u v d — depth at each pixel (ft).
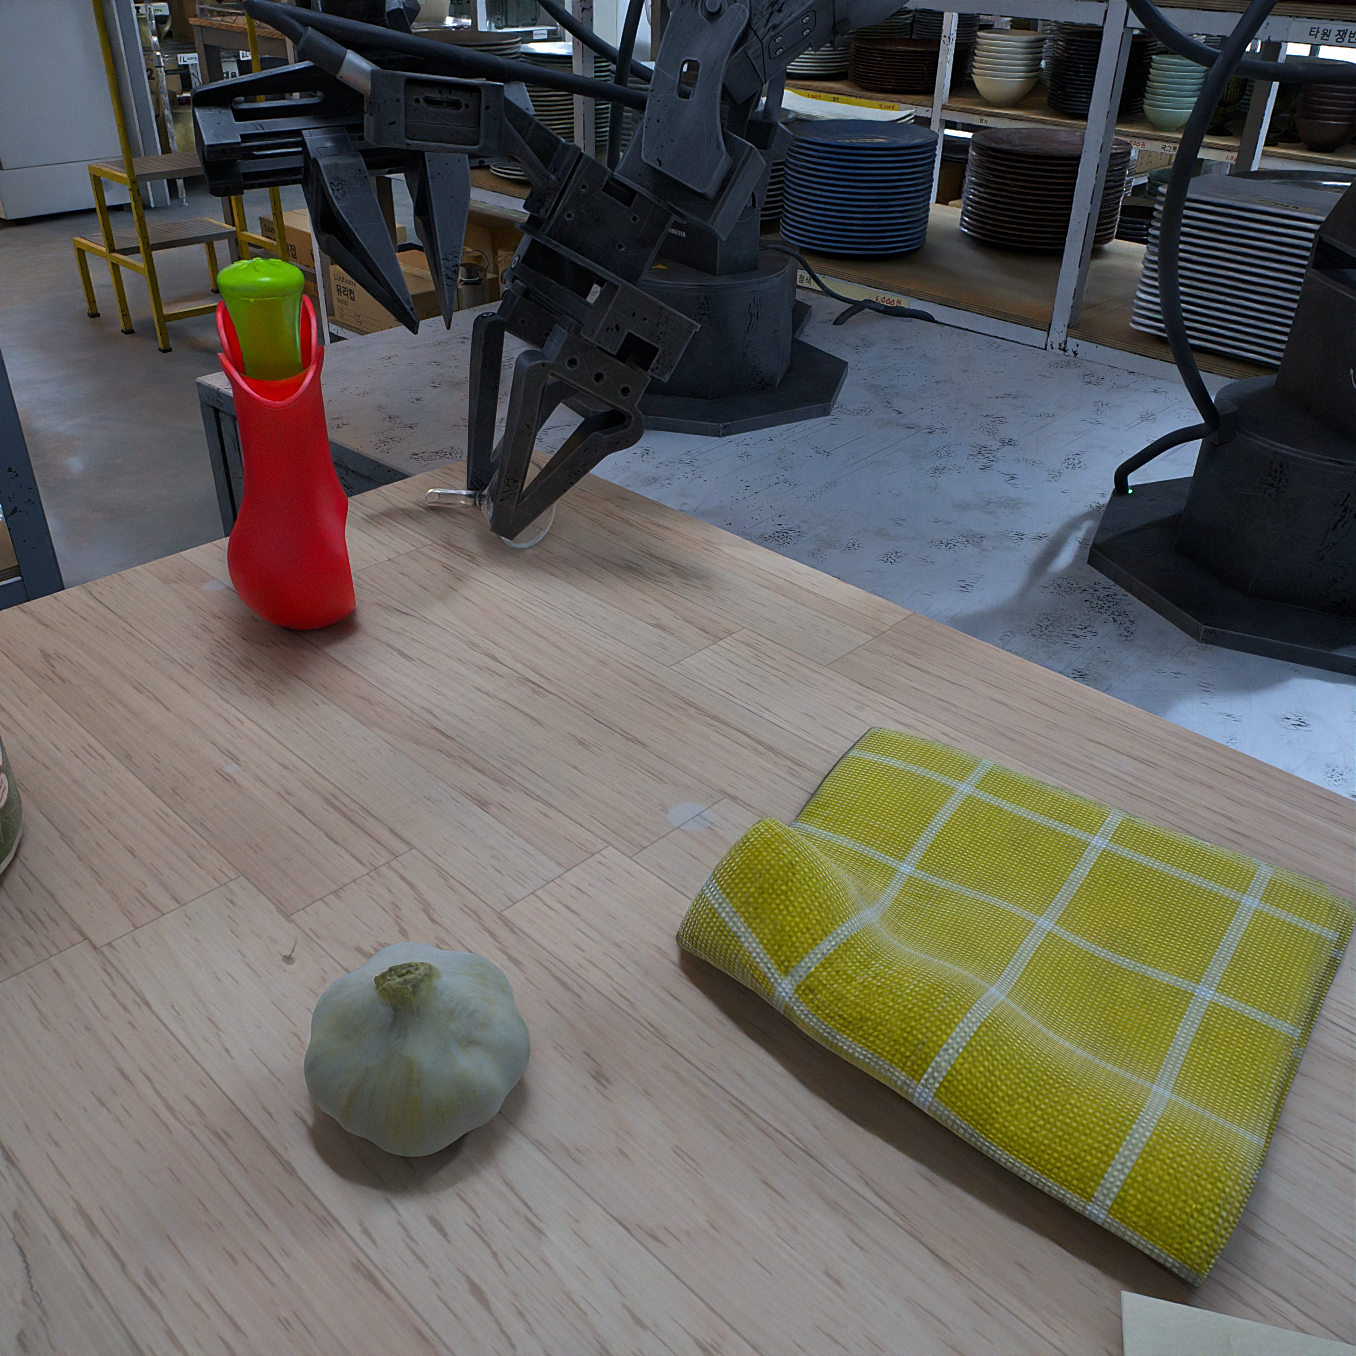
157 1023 1.021
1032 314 6.324
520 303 1.781
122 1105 0.952
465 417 2.626
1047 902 1.135
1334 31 4.912
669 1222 0.879
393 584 1.668
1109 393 2.845
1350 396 1.877
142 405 10.270
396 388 2.766
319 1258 0.850
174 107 16.548
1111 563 2.054
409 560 1.728
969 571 2.079
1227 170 19.498
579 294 1.894
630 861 1.204
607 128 9.793
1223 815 1.286
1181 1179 0.848
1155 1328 0.786
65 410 10.135
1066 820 1.230
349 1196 0.891
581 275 1.883
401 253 10.997
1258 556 1.925
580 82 1.605
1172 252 1.529
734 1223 0.880
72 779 1.293
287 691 1.443
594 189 1.600
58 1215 0.873
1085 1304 0.835
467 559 1.734
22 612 1.583
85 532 8.268
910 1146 0.937
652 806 1.277
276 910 1.136
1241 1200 0.838
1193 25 5.259
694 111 1.552
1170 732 1.412
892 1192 0.904
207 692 1.437
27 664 1.479
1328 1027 1.046
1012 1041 0.930
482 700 1.436
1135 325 5.953
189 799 1.270
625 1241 0.866
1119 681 1.797
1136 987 1.048
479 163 2.003
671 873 1.191
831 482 2.380
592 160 1.584
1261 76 1.642
